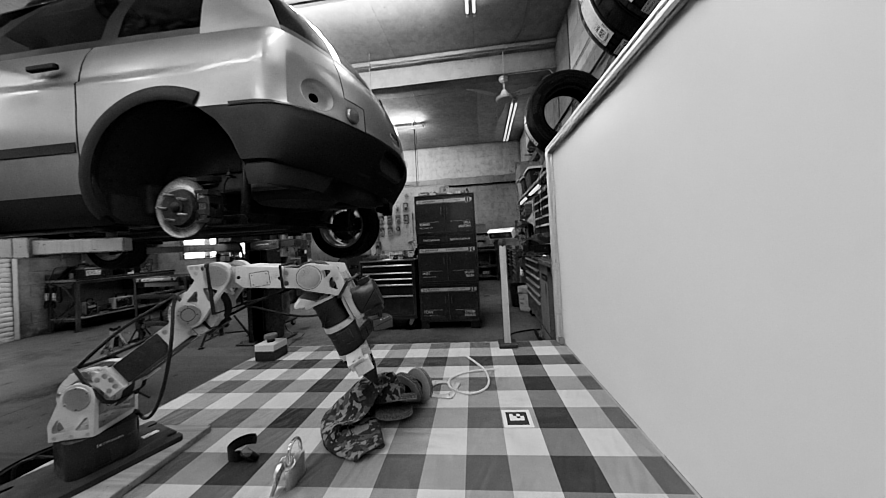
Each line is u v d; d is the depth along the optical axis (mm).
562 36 3933
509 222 8570
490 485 419
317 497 415
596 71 2943
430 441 519
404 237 4296
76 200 1280
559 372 755
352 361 494
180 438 537
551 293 2402
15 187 1298
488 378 732
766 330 285
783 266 266
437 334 3551
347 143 1451
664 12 377
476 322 3721
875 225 204
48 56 1330
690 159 371
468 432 538
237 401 695
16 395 2506
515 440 510
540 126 2709
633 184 504
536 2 3579
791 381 265
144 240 2905
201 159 1554
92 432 454
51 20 1682
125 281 5634
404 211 4286
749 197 295
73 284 4631
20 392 2560
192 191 1278
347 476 450
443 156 8813
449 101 5986
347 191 1881
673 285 416
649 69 443
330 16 3625
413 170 8921
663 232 431
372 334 3691
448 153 8795
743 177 300
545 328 2632
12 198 1308
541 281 2683
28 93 1275
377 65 4563
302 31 1993
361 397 566
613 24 1258
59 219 1318
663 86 414
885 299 201
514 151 8562
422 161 8892
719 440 349
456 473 444
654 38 428
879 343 205
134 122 1323
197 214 1267
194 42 1240
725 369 335
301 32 2002
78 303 4645
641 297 498
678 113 388
